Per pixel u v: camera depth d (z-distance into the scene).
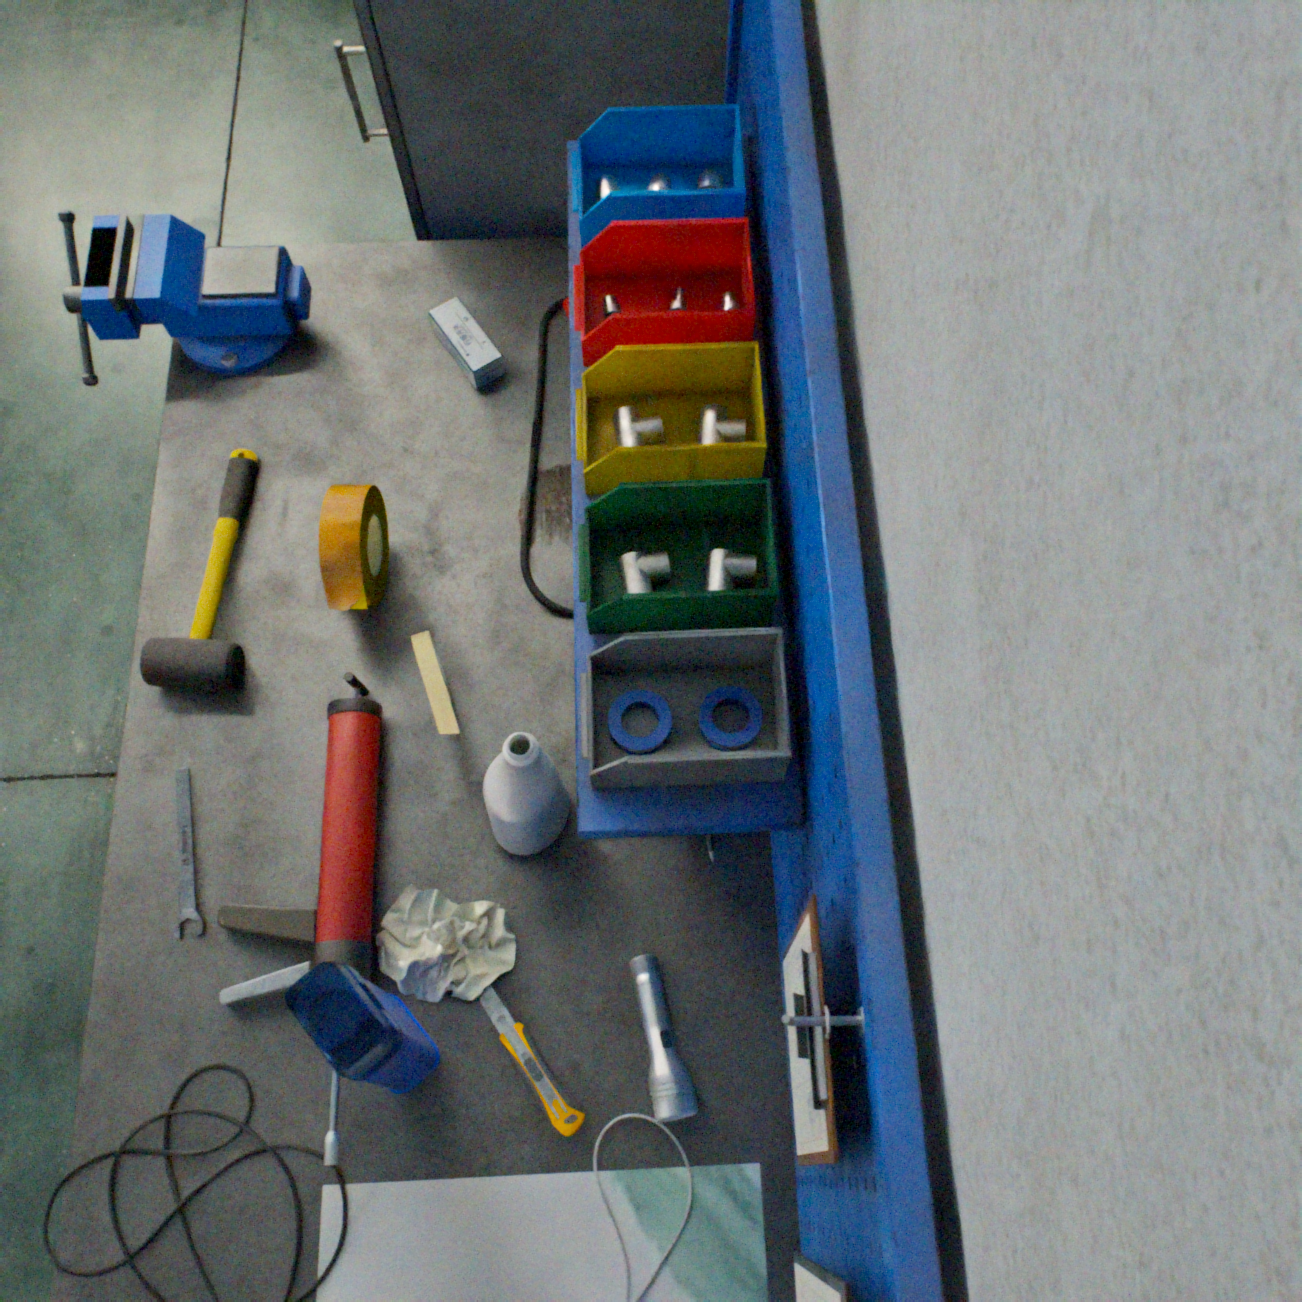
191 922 1.346
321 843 1.340
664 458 1.098
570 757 1.422
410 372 1.611
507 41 1.474
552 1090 1.278
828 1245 1.014
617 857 1.380
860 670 0.797
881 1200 0.702
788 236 1.019
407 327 1.637
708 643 1.031
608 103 1.567
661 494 1.080
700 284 1.234
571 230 1.261
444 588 1.498
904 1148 0.691
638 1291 1.219
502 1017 1.303
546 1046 1.304
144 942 1.338
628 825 1.034
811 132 0.962
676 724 1.063
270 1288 1.217
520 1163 1.262
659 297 1.227
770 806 1.042
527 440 1.576
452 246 1.686
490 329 1.637
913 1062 0.708
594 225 1.223
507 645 1.472
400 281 1.664
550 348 1.628
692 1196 1.252
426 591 1.496
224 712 1.435
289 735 1.426
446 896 1.361
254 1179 1.253
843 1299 0.741
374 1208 1.243
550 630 1.479
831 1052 0.950
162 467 1.553
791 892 1.192
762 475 1.159
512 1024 1.300
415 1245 1.231
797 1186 1.243
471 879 1.368
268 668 1.456
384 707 1.441
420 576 1.503
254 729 1.428
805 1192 1.171
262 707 1.438
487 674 1.458
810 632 0.977
